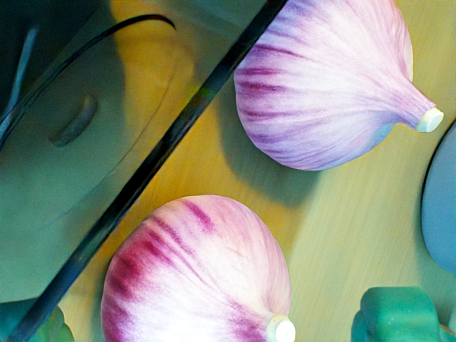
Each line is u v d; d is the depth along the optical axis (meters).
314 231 0.228
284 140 0.169
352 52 0.156
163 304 0.151
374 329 0.121
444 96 0.254
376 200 0.246
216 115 0.188
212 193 0.195
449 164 0.246
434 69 0.246
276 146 0.173
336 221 0.234
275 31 0.160
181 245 0.156
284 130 0.166
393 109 0.158
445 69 0.250
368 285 0.258
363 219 0.244
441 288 0.294
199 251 0.155
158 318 0.151
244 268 0.157
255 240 0.164
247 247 0.160
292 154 0.174
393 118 0.160
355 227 0.242
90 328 0.181
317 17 0.157
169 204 0.169
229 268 0.155
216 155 0.192
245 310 0.150
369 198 0.243
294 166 0.183
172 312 0.150
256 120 0.170
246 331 0.147
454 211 0.243
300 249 0.227
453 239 0.247
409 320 0.119
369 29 0.159
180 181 0.186
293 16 0.159
